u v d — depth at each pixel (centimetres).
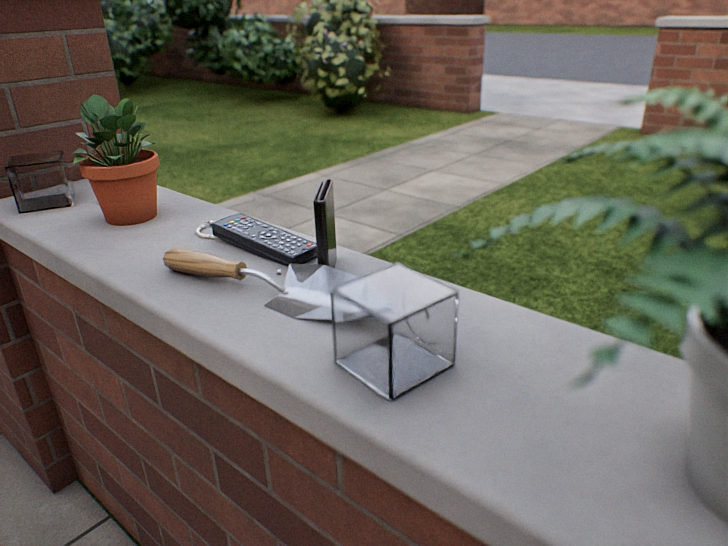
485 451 41.6
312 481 56.4
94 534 112.9
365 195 297.3
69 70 102.0
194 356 59.5
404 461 42.0
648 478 39.0
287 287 64.4
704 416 34.7
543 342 54.2
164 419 77.6
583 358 51.7
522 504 37.3
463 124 447.7
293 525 62.7
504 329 56.5
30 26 95.6
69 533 113.2
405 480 42.7
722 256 26.2
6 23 92.9
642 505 36.9
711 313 22.2
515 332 55.9
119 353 80.2
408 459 41.7
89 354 89.5
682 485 38.3
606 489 38.2
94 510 118.2
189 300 63.6
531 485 38.7
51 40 98.5
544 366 50.8
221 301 63.2
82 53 102.9
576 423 44.0
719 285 23.1
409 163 350.3
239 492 69.4
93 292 72.7
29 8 94.8
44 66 98.8
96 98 82.9
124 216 84.4
